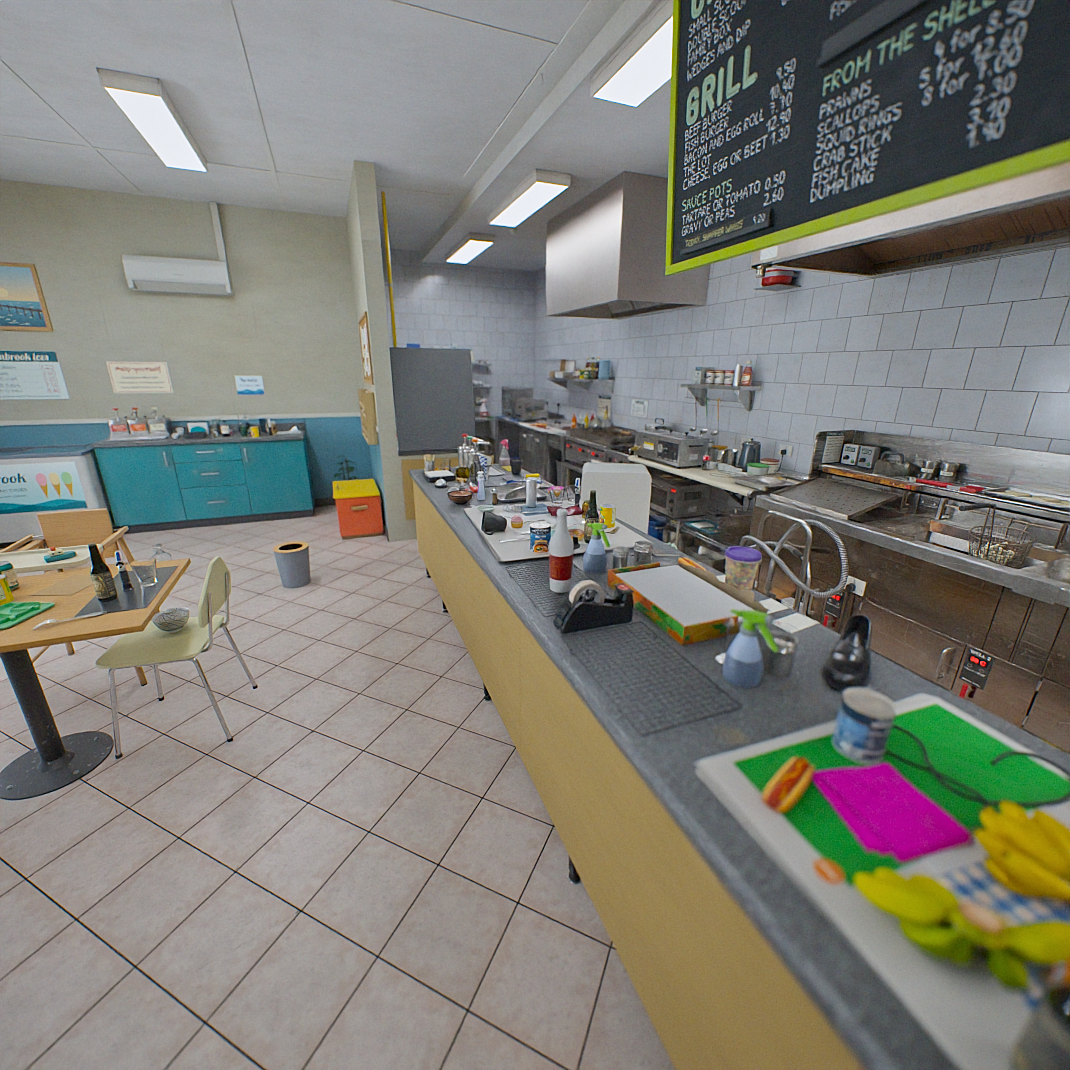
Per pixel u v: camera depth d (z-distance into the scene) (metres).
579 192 4.046
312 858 1.695
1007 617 1.878
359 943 1.446
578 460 5.202
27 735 2.248
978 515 2.331
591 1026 1.267
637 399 5.262
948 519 2.449
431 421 4.558
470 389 4.636
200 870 1.652
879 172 1.177
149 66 2.613
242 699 2.502
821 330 3.237
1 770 2.053
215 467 5.009
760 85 1.423
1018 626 1.850
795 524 2.550
